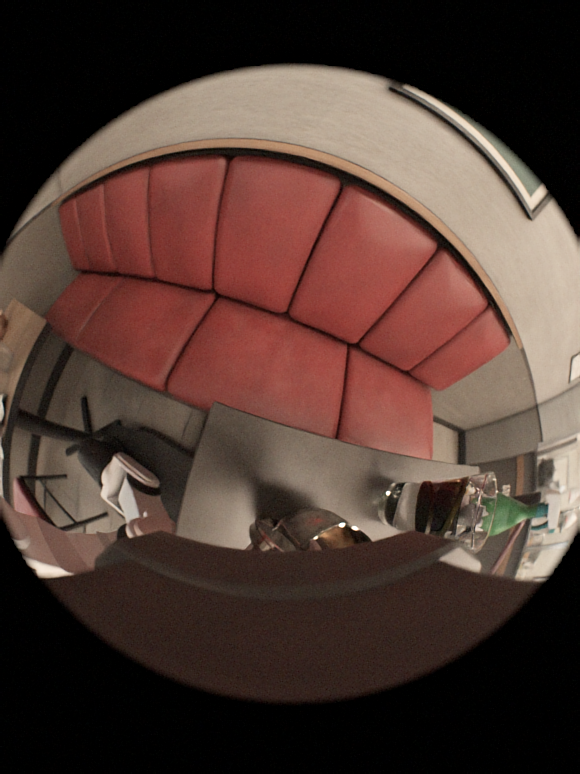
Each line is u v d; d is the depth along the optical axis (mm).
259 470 182
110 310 432
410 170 154
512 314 312
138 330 451
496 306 311
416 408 679
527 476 477
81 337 360
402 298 422
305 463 199
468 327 402
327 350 635
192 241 364
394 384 682
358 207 252
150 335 461
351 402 593
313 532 98
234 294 531
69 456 454
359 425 566
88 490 451
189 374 466
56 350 472
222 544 137
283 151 149
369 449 229
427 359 582
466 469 286
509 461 736
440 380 633
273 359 558
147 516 240
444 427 1385
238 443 186
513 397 658
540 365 345
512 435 771
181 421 809
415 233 258
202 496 153
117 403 706
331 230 319
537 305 193
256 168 197
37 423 181
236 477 172
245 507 162
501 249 179
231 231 344
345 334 586
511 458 725
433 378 639
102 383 698
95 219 187
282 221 310
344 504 191
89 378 665
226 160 176
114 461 385
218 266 446
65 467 411
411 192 209
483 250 227
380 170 188
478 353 443
